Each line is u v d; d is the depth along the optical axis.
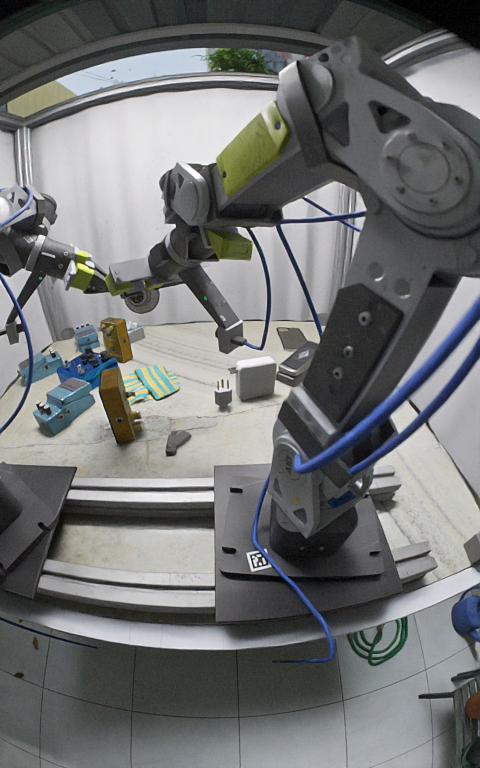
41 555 0.264
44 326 0.845
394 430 0.177
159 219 0.698
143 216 0.681
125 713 0.583
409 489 0.365
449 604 0.774
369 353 0.117
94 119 0.434
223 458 0.443
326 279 0.812
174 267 0.304
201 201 0.175
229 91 0.403
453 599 0.786
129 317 0.903
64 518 0.357
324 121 0.066
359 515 0.287
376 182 0.067
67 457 0.453
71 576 0.257
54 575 0.258
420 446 0.433
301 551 0.251
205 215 0.188
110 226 0.690
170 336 0.838
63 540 0.328
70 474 0.365
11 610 0.238
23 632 0.786
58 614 0.248
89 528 0.346
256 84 0.367
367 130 0.054
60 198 0.606
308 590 0.235
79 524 0.350
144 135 0.503
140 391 0.582
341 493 0.187
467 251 0.057
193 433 0.492
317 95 0.056
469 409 0.354
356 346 0.123
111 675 0.710
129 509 0.354
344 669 0.690
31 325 0.777
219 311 0.320
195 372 0.656
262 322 0.906
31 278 0.310
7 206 0.199
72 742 0.420
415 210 0.060
